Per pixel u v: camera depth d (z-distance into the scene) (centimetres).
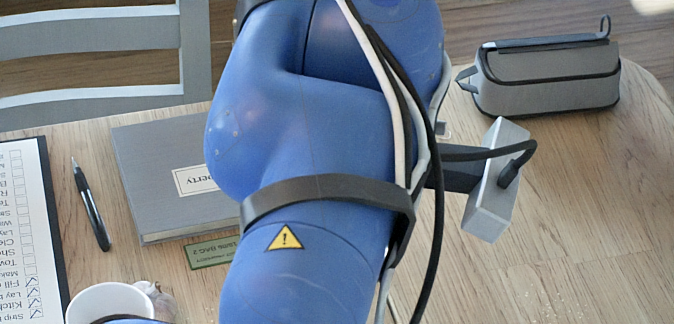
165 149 167.9
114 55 295.6
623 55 300.7
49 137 171.1
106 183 166.5
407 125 91.3
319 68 98.2
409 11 97.3
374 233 87.0
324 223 84.9
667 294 158.5
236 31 100.6
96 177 167.1
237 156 91.3
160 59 295.2
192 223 160.5
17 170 166.9
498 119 107.9
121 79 290.9
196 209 161.9
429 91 99.8
